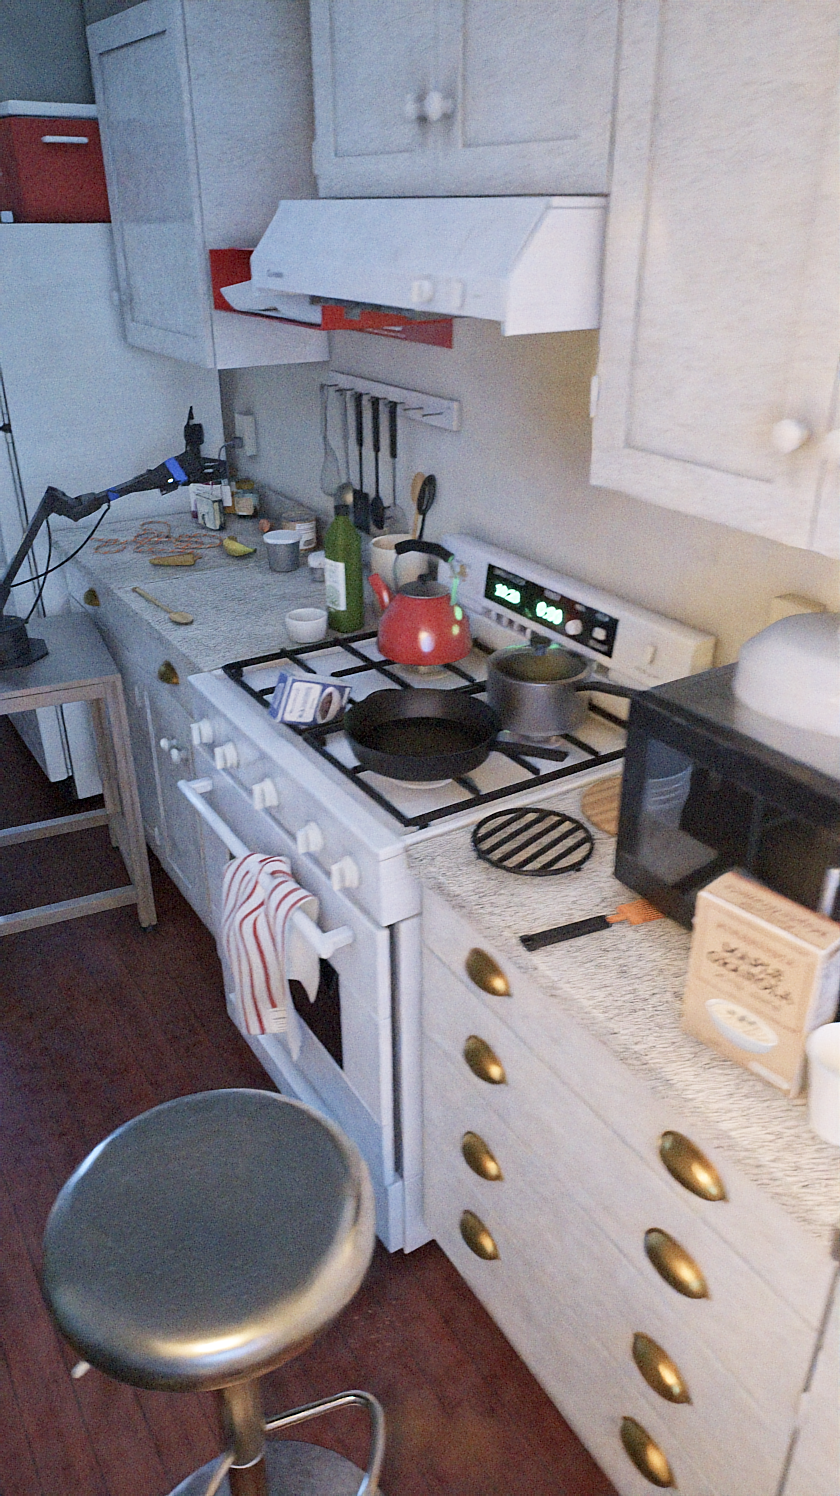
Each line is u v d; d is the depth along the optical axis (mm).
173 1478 1617
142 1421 1692
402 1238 1902
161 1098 2299
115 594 2535
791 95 1053
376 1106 1751
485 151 1450
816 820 1095
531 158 1377
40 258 2743
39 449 2920
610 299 1318
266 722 1883
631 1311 1349
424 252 1418
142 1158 1158
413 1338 1812
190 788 2048
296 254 1700
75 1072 2368
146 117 2430
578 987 1244
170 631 2292
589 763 1710
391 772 1625
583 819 1585
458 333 2141
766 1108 1077
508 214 1304
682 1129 1158
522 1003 1391
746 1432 1199
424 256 1415
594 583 1973
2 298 2731
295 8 2274
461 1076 1608
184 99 2227
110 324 2895
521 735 1856
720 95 1122
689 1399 1280
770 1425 1157
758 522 1207
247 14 2229
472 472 2220
